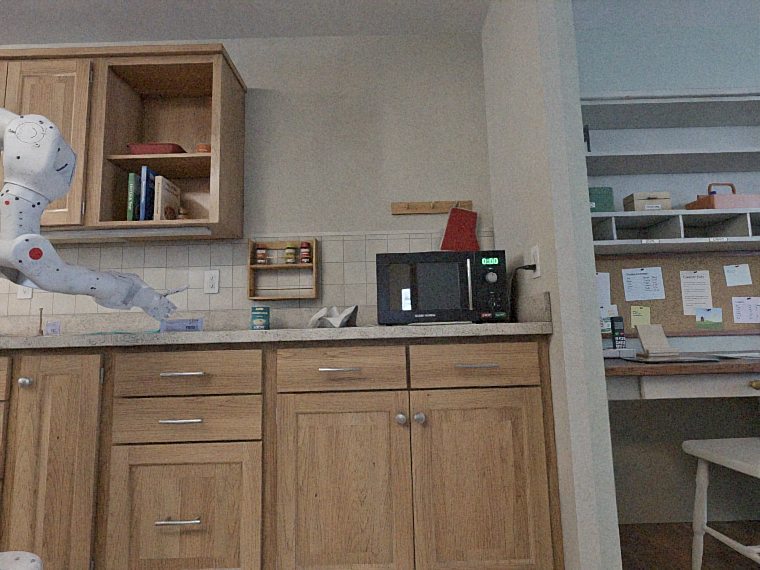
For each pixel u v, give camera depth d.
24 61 1.797
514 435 1.322
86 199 1.723
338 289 1.975
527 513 1.299
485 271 1.564
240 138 2.010
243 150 2.050
